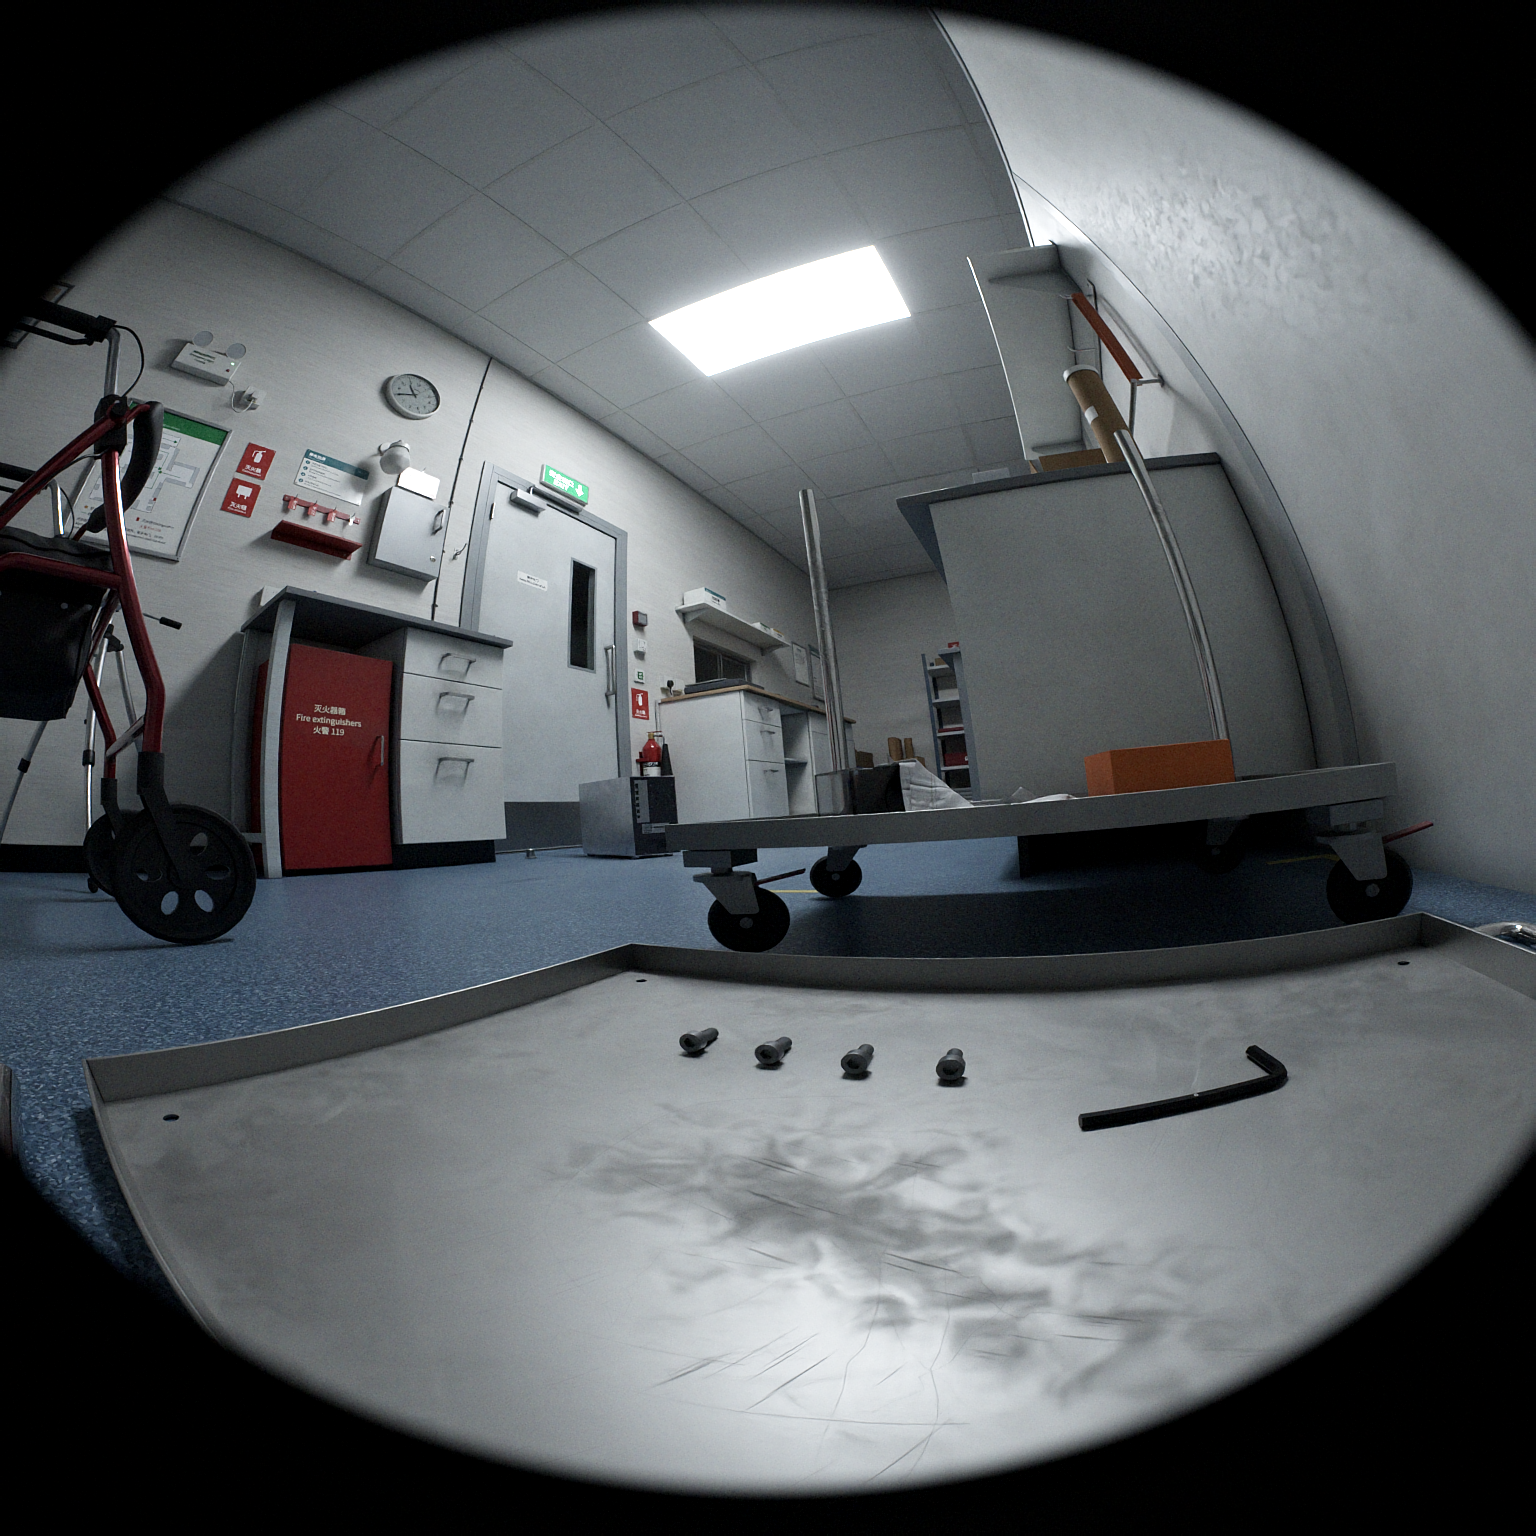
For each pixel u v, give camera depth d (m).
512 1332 0.068
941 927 0.578
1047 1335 0.061
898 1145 0.174
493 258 1.639
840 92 0.837
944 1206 0.130
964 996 0.346
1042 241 0.976
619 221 1.551
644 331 2.363
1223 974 0.287
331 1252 0.082
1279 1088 0.145
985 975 0.357
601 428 3.216
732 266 1.927
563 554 2.867
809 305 2.225
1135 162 0.334
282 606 1.243
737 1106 0.218
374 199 1.050
